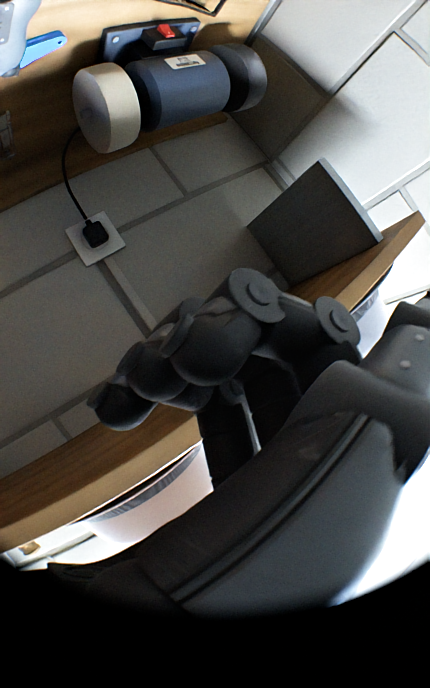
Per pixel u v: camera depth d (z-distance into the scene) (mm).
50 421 460
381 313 447
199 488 294
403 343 59
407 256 636
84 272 569
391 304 728
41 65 385
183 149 734
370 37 441
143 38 428
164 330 81
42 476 296
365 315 426
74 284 555
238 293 72
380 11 390
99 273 578
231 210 720
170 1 360
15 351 479
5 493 276
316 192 524
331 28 484
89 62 446
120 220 625
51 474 289
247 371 92
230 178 752
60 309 532
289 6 510
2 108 408
